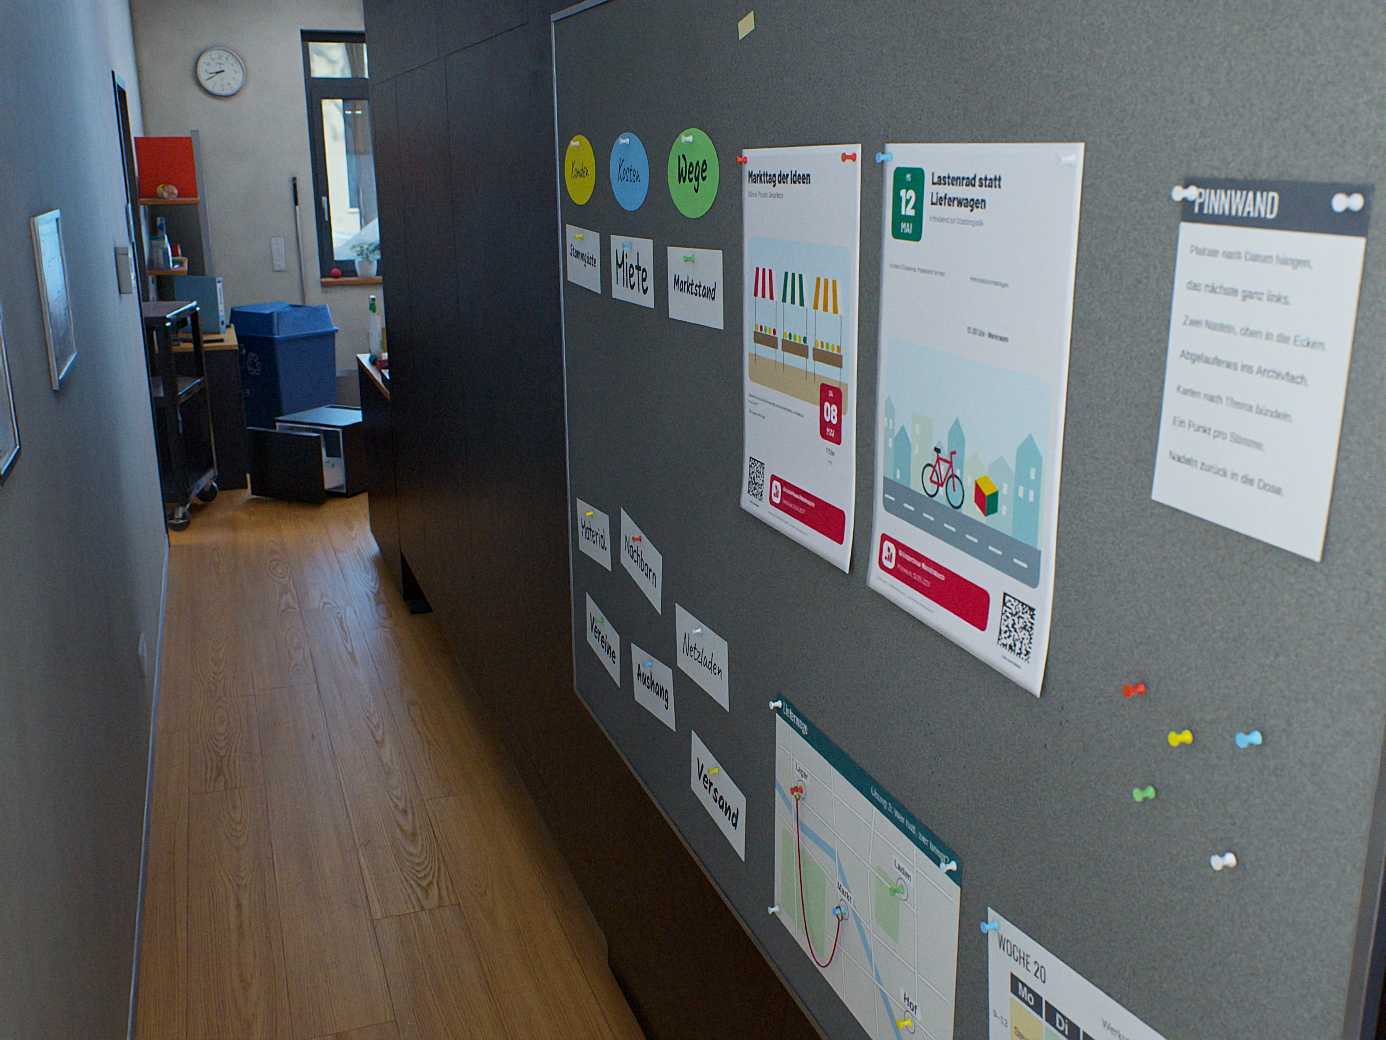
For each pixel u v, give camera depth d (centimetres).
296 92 902.0
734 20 150.2
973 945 119.4
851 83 125.2
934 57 110.9
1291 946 82.0
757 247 150.1
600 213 208.0
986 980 117.8
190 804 376.6
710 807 185.3
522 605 302.0
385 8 411.5
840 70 127.1
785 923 162.5
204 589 564.6
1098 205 92.6
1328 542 76.1
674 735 198.2
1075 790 102.1
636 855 229.8
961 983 122.2
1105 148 91.3
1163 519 89.3
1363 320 72.2
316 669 475.2
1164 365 87.7
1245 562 82.5
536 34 239.4
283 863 344.7
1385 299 70.8
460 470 364.1
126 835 304.9
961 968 121.9
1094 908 101.2
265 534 646.4
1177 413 86.9
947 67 109.2
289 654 489.8
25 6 275.1
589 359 222.5
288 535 644.3
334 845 353.5
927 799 124.9
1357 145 71.5
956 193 109.7
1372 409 72.3
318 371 852.6
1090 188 93.2
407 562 496.9
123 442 419.3
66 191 320.7
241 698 450.3
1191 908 90.6
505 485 306.9
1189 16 82.4
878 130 121.2
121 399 429.9
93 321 357.4
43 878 186.9
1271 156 77.3
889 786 132.2
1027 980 111.2
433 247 370.2
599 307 213.7
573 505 242.8
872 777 135.6
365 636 507.5
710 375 168.7
